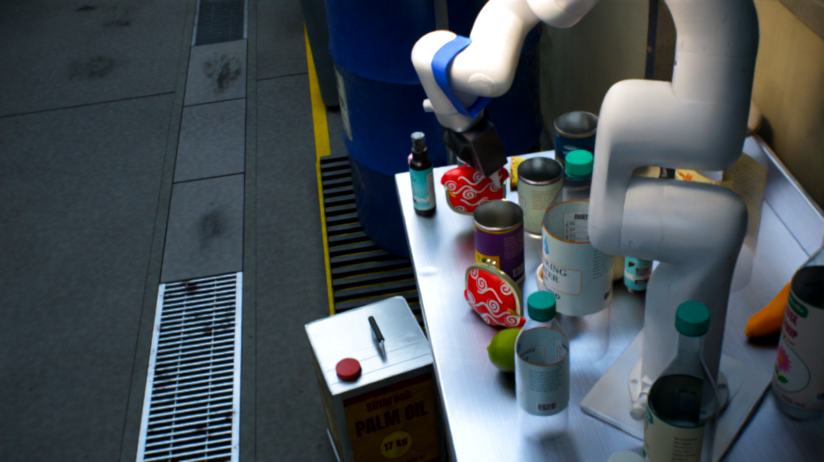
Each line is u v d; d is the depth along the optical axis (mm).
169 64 4152
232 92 3888
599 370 1284
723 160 1018
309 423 2399
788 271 1410
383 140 2531
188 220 3174
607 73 2527
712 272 1046
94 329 2768
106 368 2630
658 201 1044
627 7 2272
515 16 1329
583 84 2794
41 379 2618
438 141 2480
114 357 2663
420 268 1494
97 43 4402
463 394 1271
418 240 1553
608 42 2474
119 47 4344
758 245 1465
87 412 2501
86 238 3143
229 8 4596
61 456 2386
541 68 3338
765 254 1446
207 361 2617
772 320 1284
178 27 4465
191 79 4017
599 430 1201
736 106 1000
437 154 2504
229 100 3846
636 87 1038
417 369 2039
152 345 2690
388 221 2704
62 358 2679
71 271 3004
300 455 2318
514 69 1302
